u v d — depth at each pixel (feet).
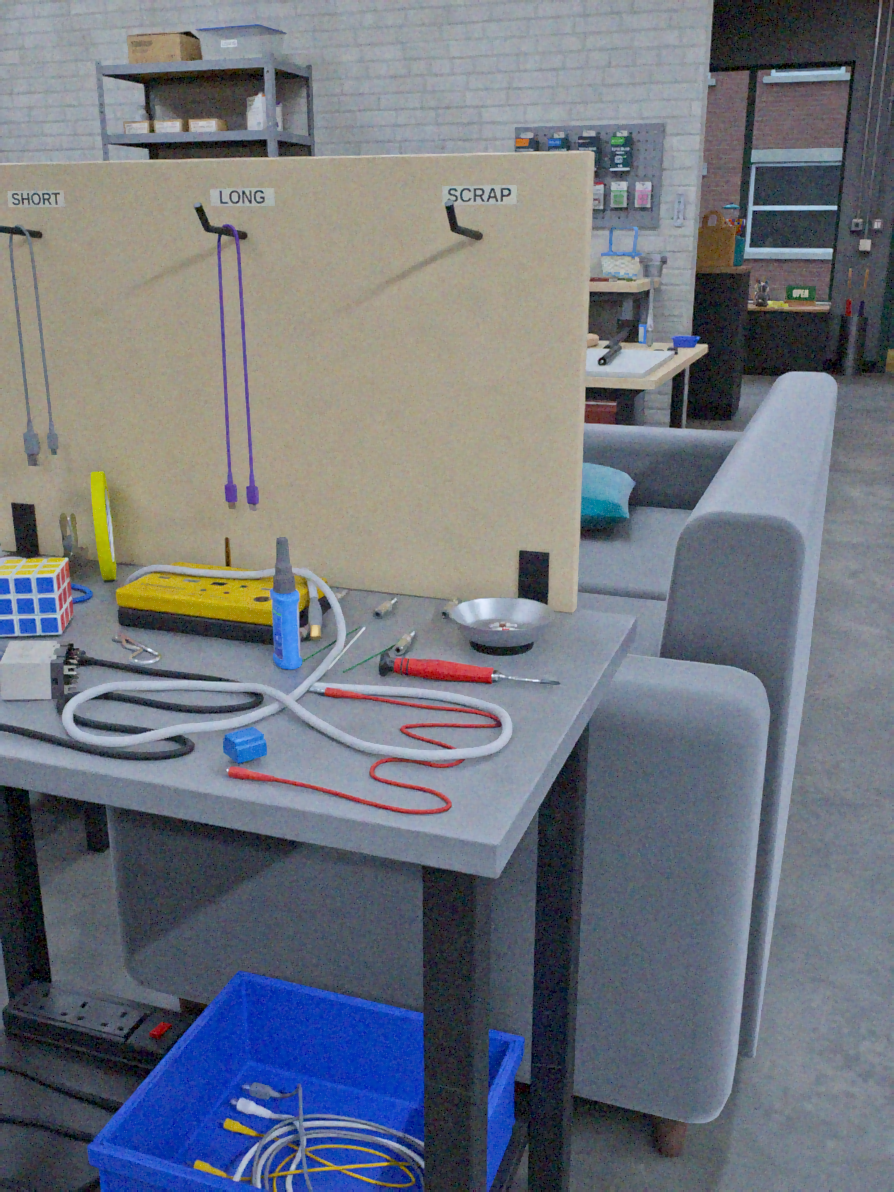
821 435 5.995
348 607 3.657
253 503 3.741
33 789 2.607
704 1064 4.193
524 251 3.323
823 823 7.229
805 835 7.083
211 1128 3.979
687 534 4.168
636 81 17.221
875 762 8.074
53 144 20.802
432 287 3.446
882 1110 4.851
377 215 3.439
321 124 19.038
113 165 3.683
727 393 22.904
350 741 2.639
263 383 3.729
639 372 9.627
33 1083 4.211
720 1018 4.135
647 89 17.210
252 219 3.577
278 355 3.682
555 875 3.679
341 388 3.641
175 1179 3.316
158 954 4.938
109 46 19.894
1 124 21.051
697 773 3.854
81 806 7.411
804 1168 4.547
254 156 19.588
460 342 3.466
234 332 3.711
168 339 3.800
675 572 4.227
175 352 3.805
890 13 28.943
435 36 18.017
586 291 3.315
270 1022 4.204
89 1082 4.216
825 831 7.132
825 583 12.262
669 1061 4.223
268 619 3.286
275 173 3.508
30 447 3.971
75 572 4.011
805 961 5.849
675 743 3.850
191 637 3.378
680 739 3.843
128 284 3.790
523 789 2.455
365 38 18.387
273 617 3.132
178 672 3.056
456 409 3.533
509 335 3.410
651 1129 4.743
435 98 18.288
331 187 3.462
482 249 3.362
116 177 3.692
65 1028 4.349
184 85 19.643
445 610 3.536
